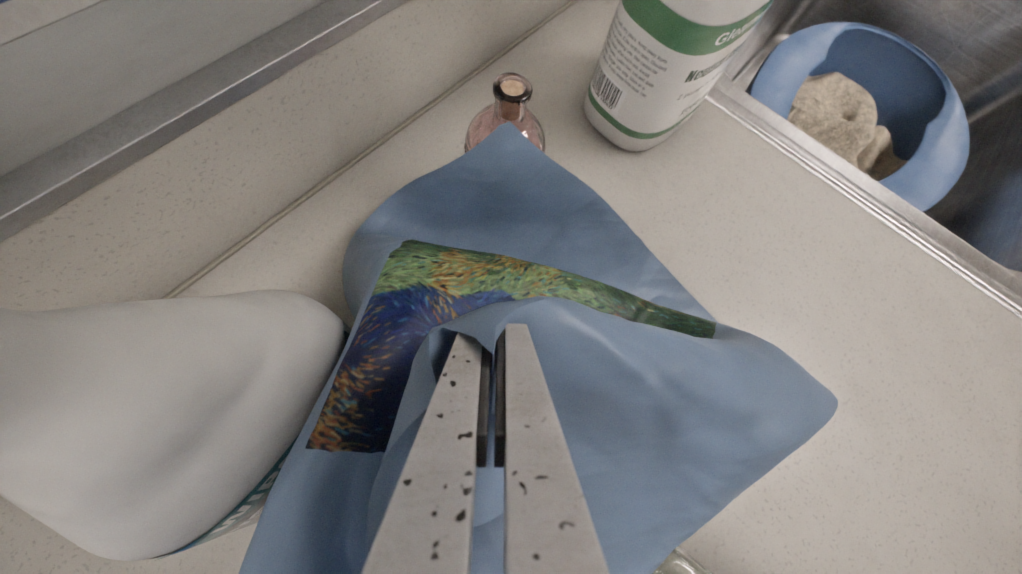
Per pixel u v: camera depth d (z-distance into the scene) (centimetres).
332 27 22.6
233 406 12.0
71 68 16.9
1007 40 57.1
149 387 9.3
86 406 8.2
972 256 35.4
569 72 37.6
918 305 33.2
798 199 35.6
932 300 33.5
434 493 6.3
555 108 35.8
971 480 28.4
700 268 31.8
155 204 21.5
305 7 22.7
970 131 62.8
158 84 19.7
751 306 31.2
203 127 20.8
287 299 15.2
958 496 27.9
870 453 28.2
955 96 56.3
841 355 30.7
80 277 20.9
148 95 19.6
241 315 12.5
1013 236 41.6
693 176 35.0
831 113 59.5
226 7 19.7
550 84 36.8
